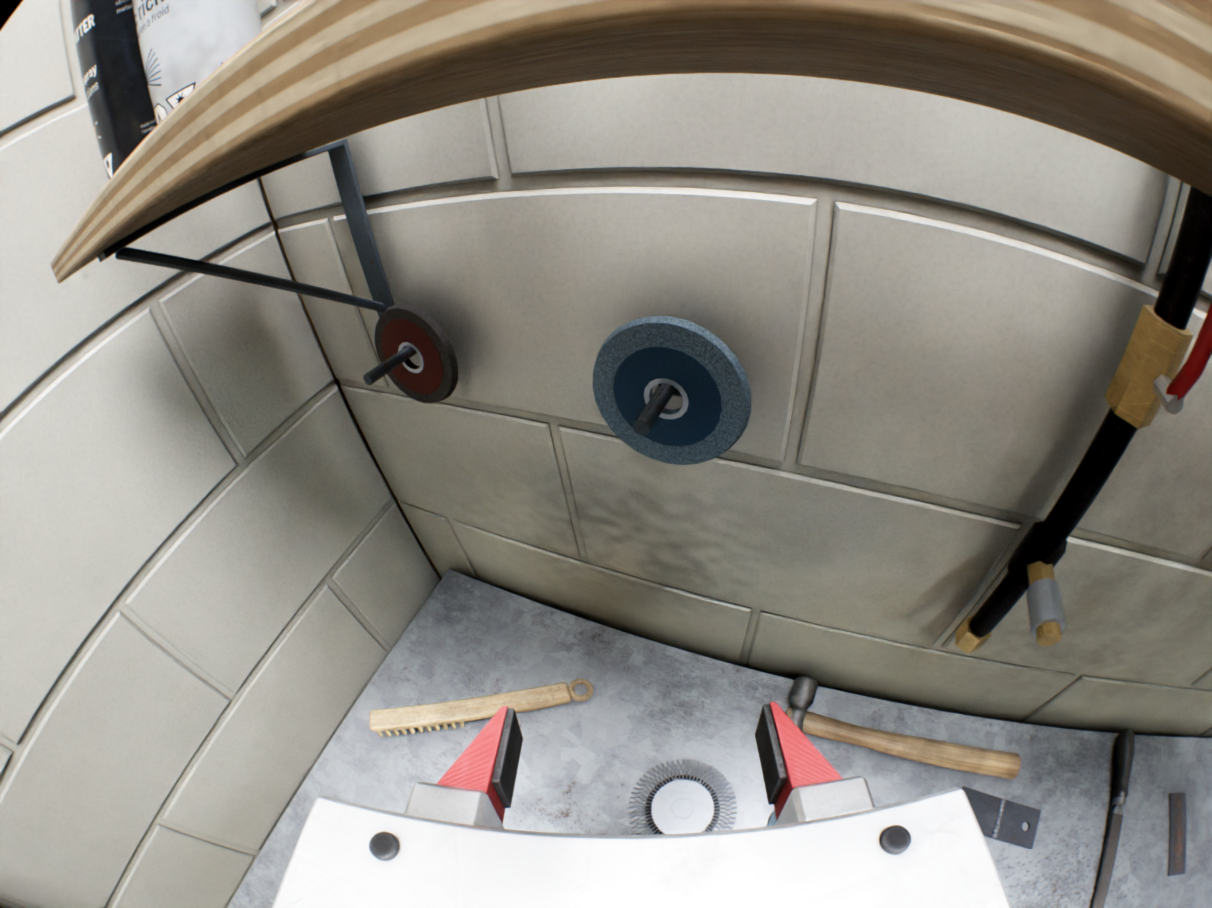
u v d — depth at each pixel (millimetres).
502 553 626
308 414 494
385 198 328
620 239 286
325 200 344
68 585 242
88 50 92
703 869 68
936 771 424
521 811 453
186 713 361
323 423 517
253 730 450
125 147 143
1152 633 281
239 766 425
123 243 161
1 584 176
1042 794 361
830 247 242
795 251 249
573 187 276
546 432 435
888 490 333
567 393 392
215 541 400
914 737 444
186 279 318
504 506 547
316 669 551
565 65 73
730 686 547
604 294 318
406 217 330
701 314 300
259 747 458
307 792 454
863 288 247
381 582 656
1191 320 148
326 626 564
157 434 323
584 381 377
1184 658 273
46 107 126
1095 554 273
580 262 307
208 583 394
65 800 196
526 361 386
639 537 485
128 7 92
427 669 590
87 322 235
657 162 244
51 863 151
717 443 307
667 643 618
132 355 284
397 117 174
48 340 203
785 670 559
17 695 176
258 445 438
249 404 416
